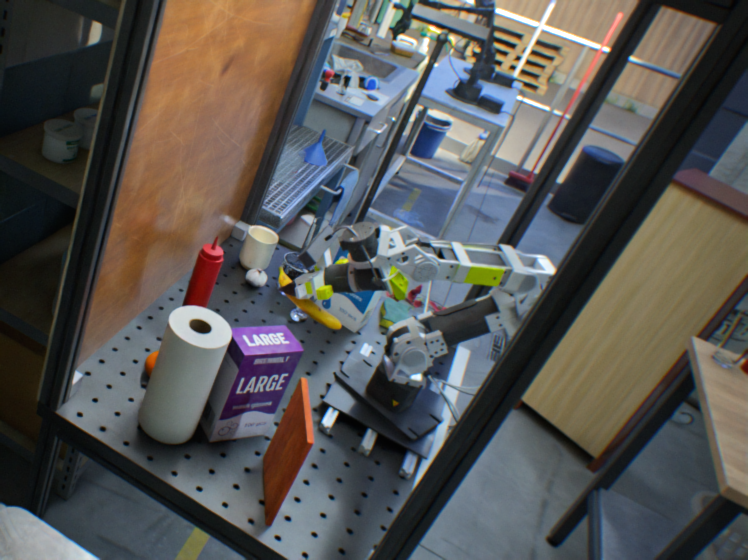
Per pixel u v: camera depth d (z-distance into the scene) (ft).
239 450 4.496
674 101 2.377
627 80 37.983
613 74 4.971
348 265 4.654
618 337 9.026
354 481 4.530
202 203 5.492
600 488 7.727
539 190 5.486
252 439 4.603
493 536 8.131
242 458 4.447
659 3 2.301
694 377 6.491
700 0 2.253
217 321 4.220
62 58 6.345
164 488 4.175
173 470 4.229
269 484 4.201
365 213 6.135
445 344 4.750
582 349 9.384
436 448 5.003
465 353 6.097
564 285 2.749
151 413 4.337
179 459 4.310
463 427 3.161
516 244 5.680
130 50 3.266
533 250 15.032
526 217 5.577
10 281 6.800
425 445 4.847
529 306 4.537
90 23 6.487
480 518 8.309
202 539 7.105
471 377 10.615
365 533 4.210
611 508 7.491
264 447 4.572
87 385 4.622
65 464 6.852
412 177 16.707
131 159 3.972
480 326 4.642
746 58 2.251
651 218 8.553
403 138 18.864
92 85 7.027
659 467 9.986
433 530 7.975
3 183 6.441
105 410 4.483
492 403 3.089
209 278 5.272
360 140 10.250
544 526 8.469
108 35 6.860
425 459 4.762
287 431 4.123
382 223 14.219
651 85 37.591
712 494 6.813
